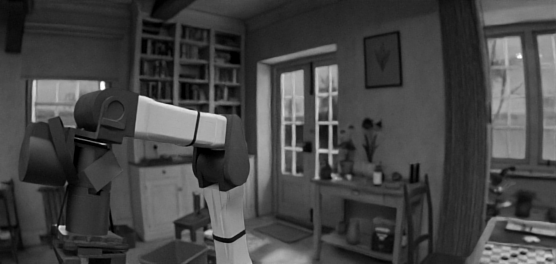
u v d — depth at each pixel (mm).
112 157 337
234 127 514
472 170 2007
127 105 349
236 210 551
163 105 409
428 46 2299
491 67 2612
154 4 3087
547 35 2116
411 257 1448
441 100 2248
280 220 3912
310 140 3727
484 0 1970
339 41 2987
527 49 2261
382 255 2235
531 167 2293
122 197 3208
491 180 2064
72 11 2693
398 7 2471
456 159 2084
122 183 3212
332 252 2829
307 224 3553
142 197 2982
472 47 1872
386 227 2265
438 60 2243
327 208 3570
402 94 2513
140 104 366
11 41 2208
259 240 3191
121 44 3146
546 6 1771
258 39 3942
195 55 3606
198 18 3551
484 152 1878
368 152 2664
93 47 2871
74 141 314
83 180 305
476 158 1925
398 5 2469
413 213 2451
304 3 3245
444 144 2112
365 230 2823
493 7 2066
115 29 3059
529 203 1950
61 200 2579
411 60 2427
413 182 2300
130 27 3204
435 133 2300
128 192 3261
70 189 304
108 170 328
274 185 4183
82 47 2782
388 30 2570
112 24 3048
